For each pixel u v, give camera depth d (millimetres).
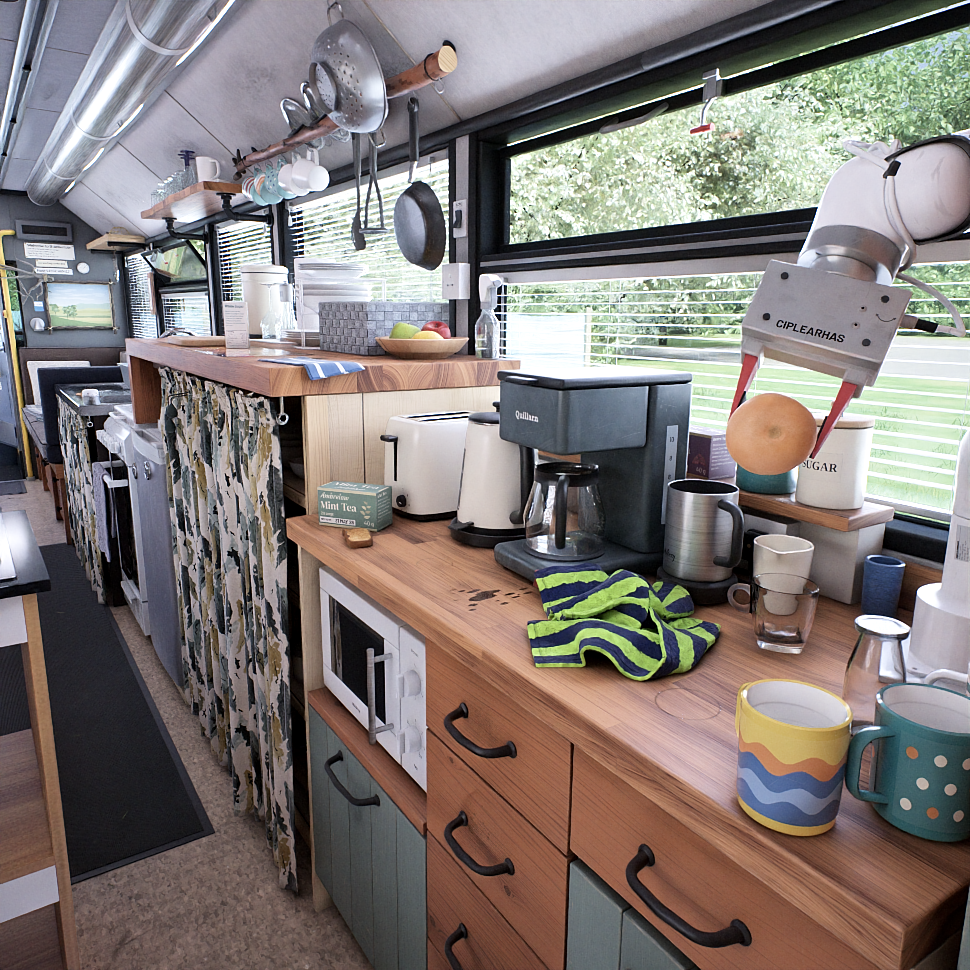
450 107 1817
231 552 1815
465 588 1118
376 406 1584
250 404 1555
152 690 2664
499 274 1817
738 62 1237
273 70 2154
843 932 546
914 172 585
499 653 906
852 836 598
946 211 584
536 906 925
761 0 1144
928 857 577
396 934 1311
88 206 5227
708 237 1286
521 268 1726
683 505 1042
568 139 1620
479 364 1695
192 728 2424
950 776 575
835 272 629
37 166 4508
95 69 2607
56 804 1191
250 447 1571
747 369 647
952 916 548
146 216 3709
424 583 1137
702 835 649
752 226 1268
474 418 1311
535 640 925
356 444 1576
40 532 4524
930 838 591
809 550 999
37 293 5711
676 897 717
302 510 2076
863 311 613
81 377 4139
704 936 644
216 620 2077
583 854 832
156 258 4454
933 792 581
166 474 2336
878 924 522
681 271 1355
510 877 968
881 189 608
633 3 1275
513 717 919
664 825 719
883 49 1073
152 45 2116
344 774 1441
